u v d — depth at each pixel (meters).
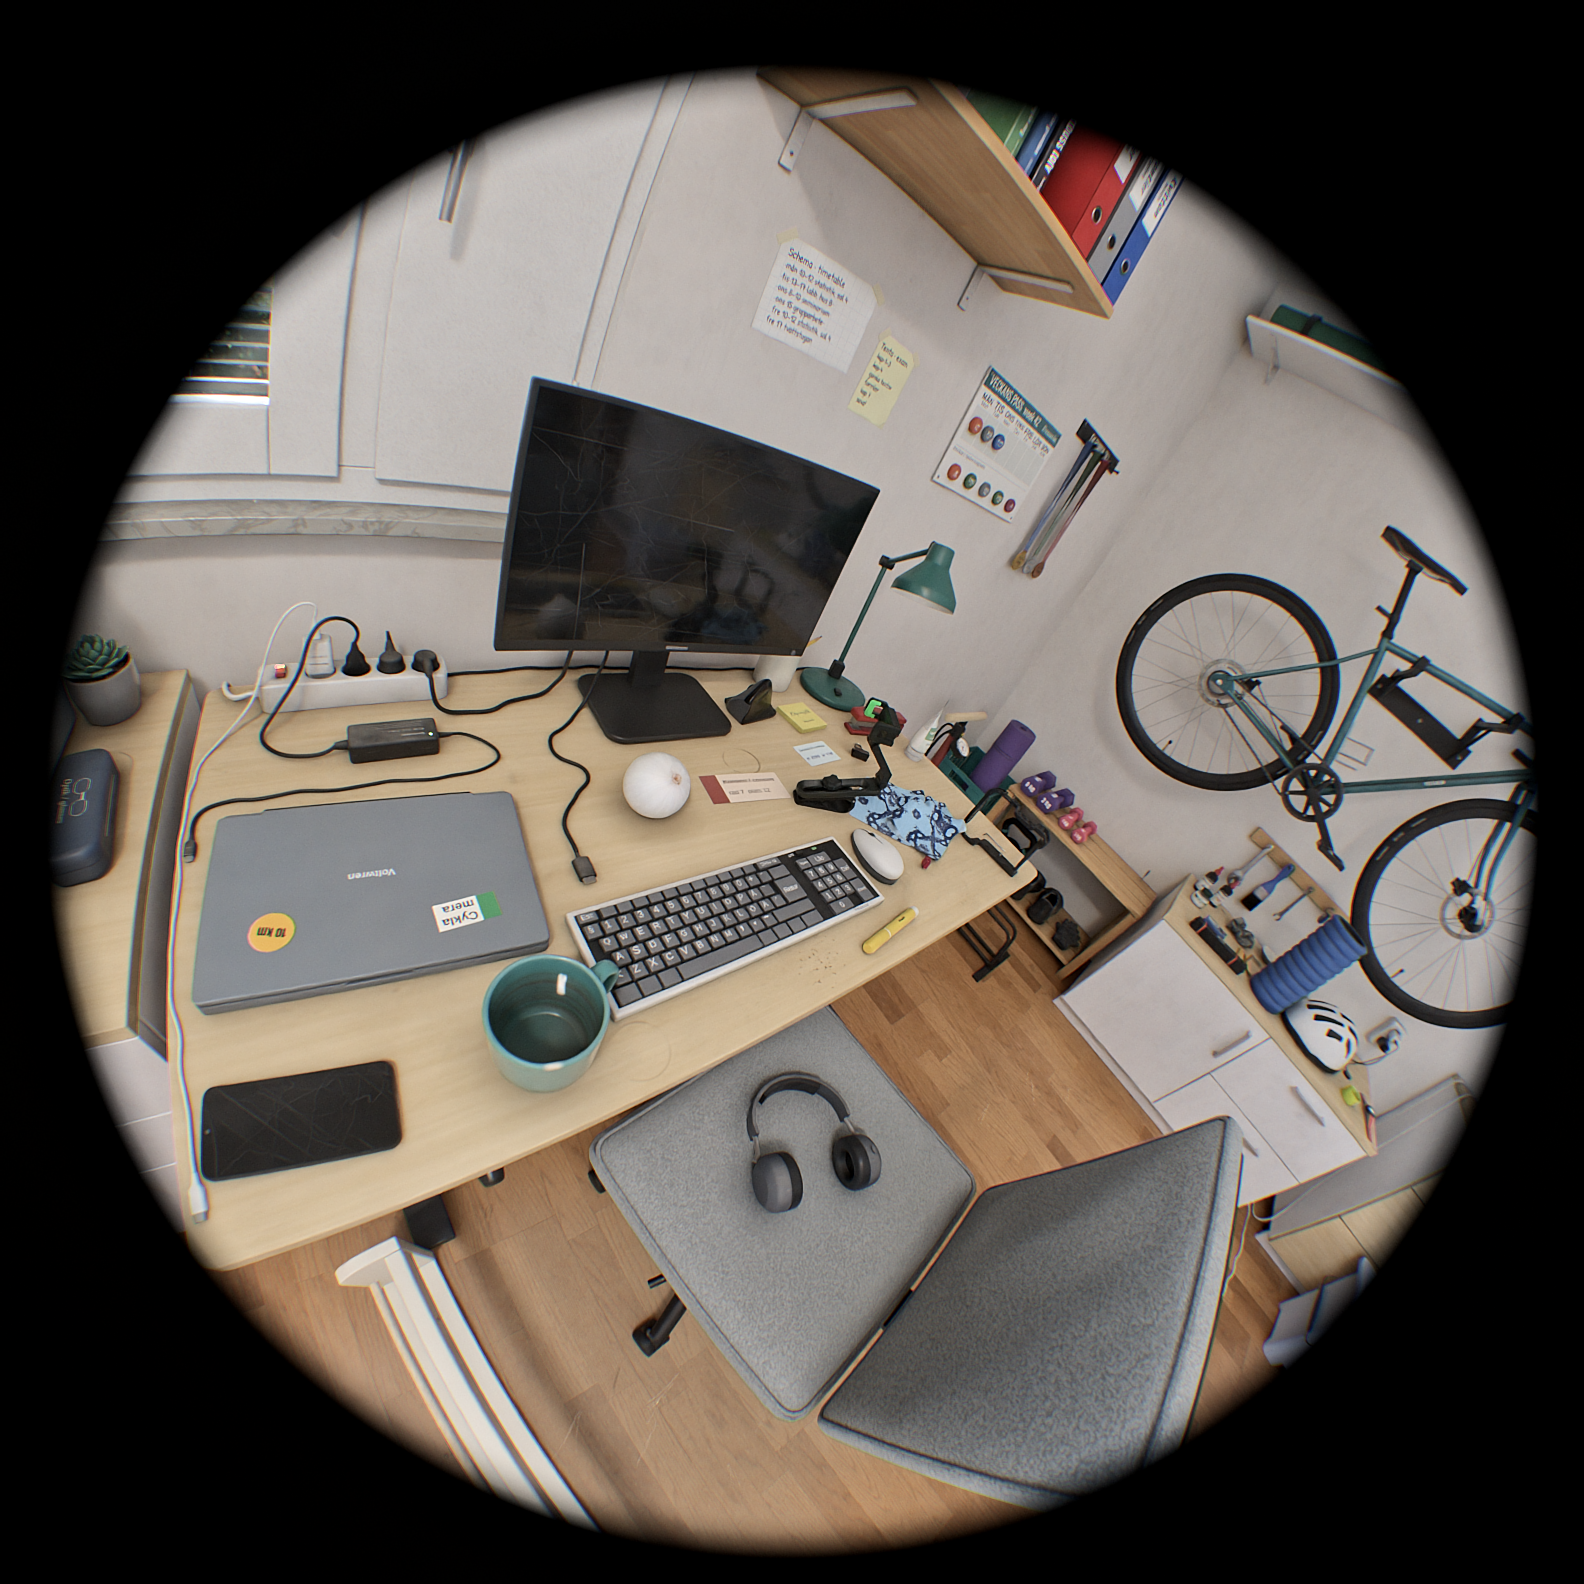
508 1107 0.376
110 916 0.295
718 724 0.877
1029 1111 1.415
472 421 0.561
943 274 0.706
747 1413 0.688
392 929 0.413
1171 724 1.739
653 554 0.645
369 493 0.554
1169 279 0.911
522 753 0.668
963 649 1.695
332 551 0.552
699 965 0.530
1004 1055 1.542
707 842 0.689
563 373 0.580
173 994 0.299
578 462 0.506
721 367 0.673
